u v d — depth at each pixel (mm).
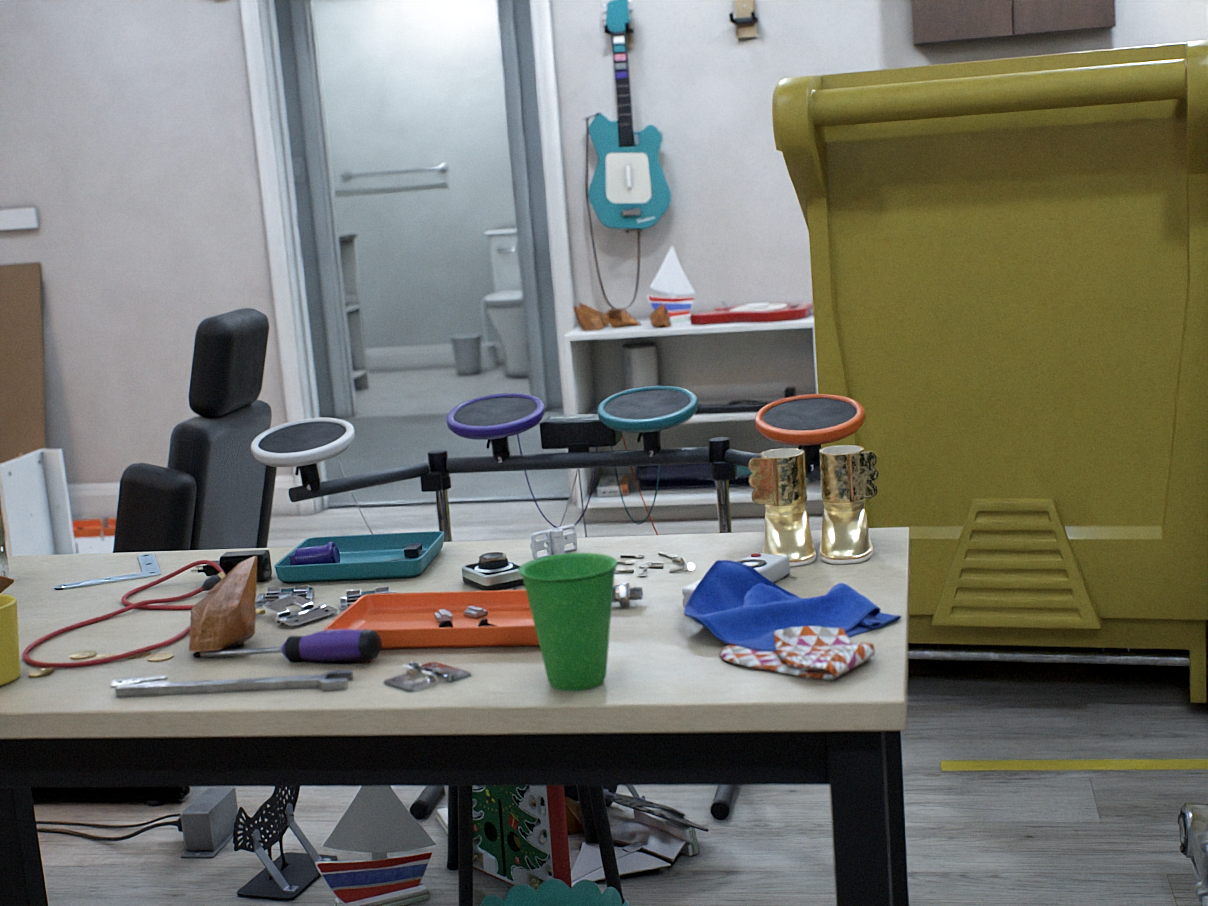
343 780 1483
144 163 5798
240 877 2902
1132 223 3146
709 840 2903
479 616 1665
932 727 3361
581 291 5605
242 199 5758
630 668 1478
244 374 3328
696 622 1603
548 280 7795
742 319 5240
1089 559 3286
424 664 1529
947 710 3451
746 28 5323
